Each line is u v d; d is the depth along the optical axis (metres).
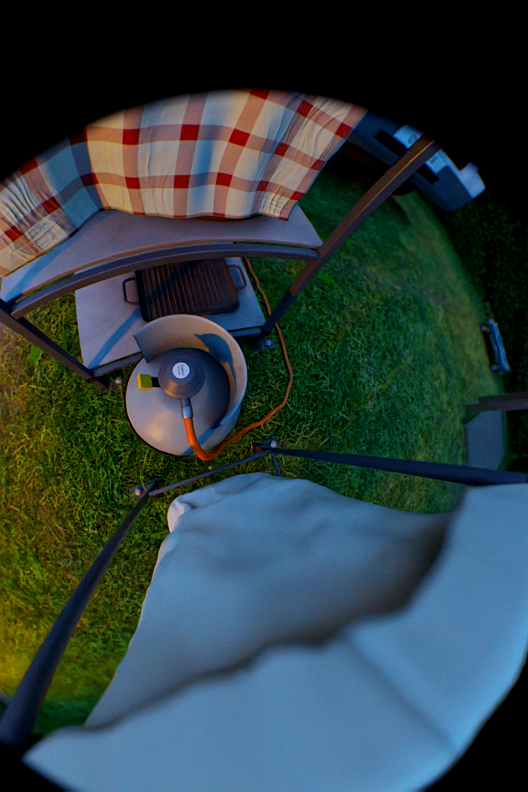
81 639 0.521
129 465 0.557
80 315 0.368
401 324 0.843
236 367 0.304
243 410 0.639
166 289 0.421
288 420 0.685
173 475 0.597
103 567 0.147
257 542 0.183
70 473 0.503
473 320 1.300
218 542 0.189
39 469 0.468
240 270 0.452
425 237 0.999
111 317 0.396
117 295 0.390
